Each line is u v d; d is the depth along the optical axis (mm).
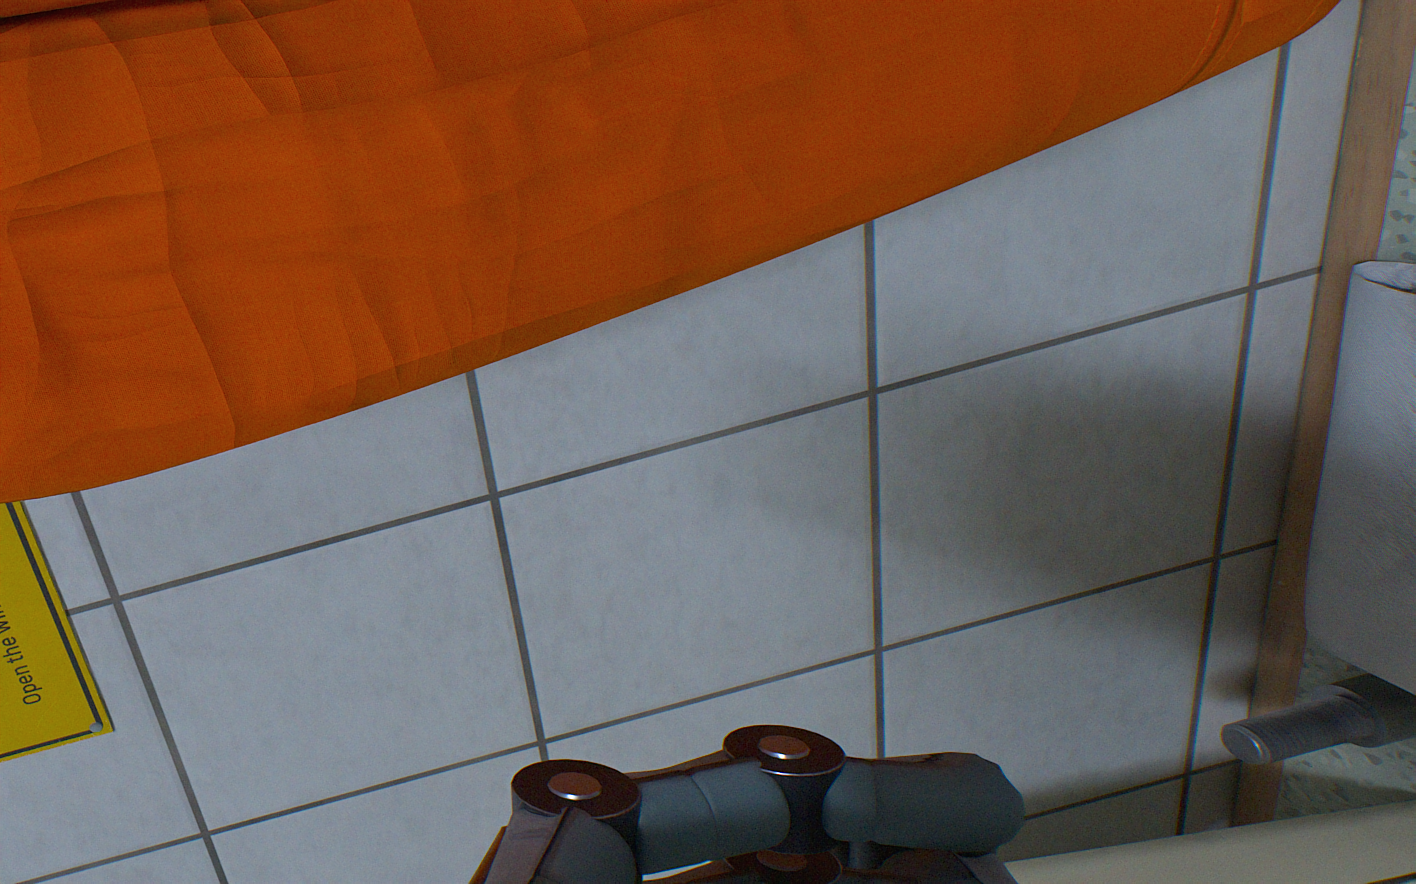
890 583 560
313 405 341
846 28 324
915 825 161
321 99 312
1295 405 542
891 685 588
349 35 313
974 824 159
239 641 532
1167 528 565
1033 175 478
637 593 546
